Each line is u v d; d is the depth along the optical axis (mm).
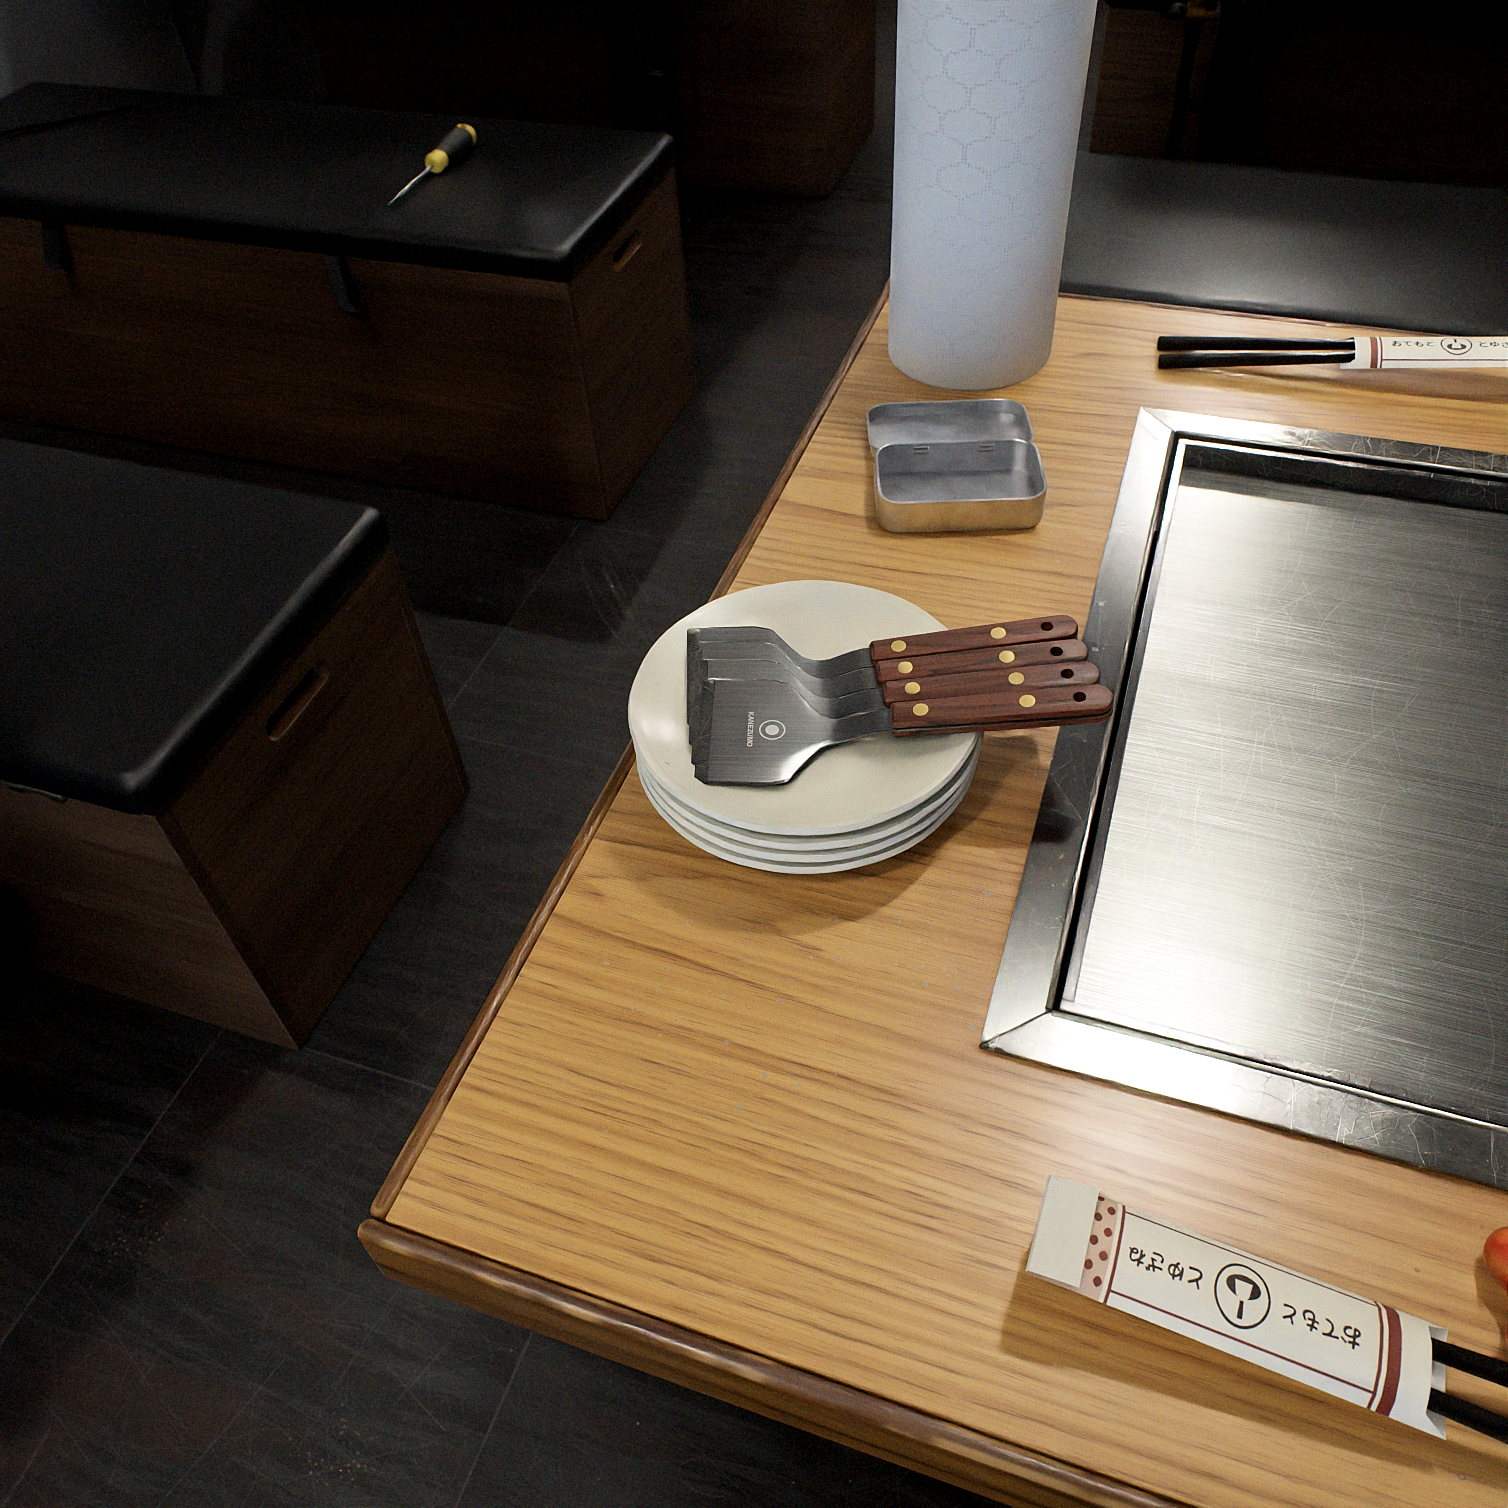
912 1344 420
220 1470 1043
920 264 772
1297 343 807
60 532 1232
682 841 574
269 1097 1276
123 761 1015
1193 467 770
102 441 2143
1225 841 574
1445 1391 402
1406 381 797
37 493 1282
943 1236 444
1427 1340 394
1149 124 2329
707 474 1978
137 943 1242
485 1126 483
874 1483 1010
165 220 1766
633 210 1771
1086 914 533
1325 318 1392
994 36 664
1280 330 847
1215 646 662
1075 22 671
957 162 715
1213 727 622
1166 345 833
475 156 1808
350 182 1769
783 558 710
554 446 1832
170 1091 1287
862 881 553
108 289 1908
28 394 2145
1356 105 2198
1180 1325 398
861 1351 420
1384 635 660
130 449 2121
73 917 1250
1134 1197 450
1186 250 1498
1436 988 517
